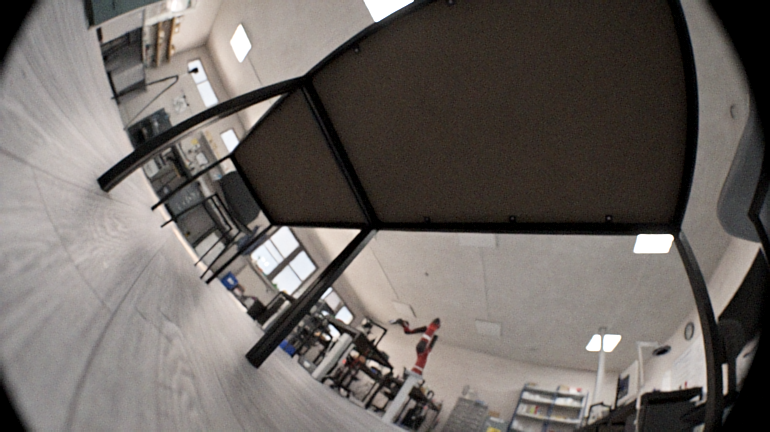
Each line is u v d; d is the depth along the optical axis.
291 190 1.230
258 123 0.956
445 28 0.379
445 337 5.508
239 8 2.447
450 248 3.456
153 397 0.091
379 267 5.062
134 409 0.060
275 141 1.027
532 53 0.311
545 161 0.441
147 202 0.989
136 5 0.442
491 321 3.972
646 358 1.709
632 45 0.141
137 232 0.408
